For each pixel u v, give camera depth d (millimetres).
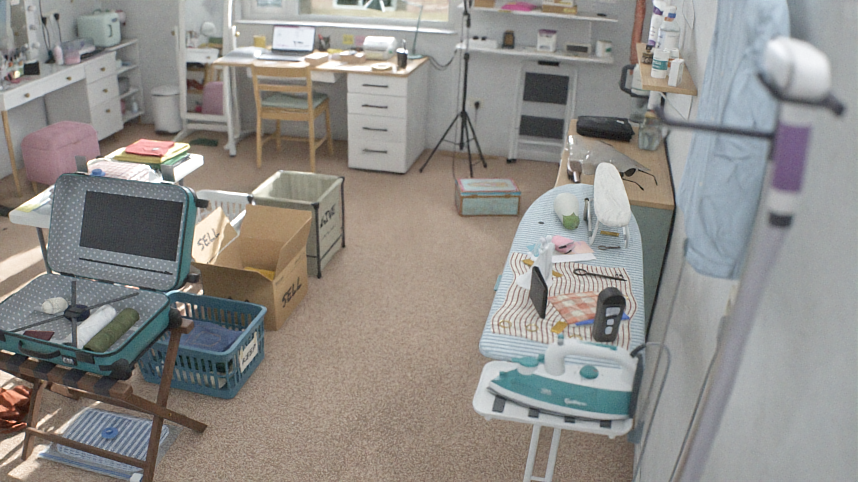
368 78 4515
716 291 1621
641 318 1712
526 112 5010
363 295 3409
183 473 2314
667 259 2584
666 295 2462
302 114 4636
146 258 2368
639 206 2529
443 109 5143
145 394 2681
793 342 991
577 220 2125
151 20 5325
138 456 2336
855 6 848
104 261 2402
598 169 2329
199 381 2694
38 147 4111
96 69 4853
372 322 3202
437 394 2758
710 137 1366
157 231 2357
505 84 4950
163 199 2353
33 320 2228
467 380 2842
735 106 1100
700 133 1512
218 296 3100
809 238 991
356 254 3779
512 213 4259
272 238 3332
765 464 1002
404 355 2984
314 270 3548
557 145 4962
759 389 1124
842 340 797
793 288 1035
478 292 3462
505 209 4242
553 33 4554
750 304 782
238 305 2872
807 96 627
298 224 3324
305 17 5149
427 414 2649
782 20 1036
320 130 5438
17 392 2518
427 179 4753
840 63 913
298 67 4415
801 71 608
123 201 2383
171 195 2346
